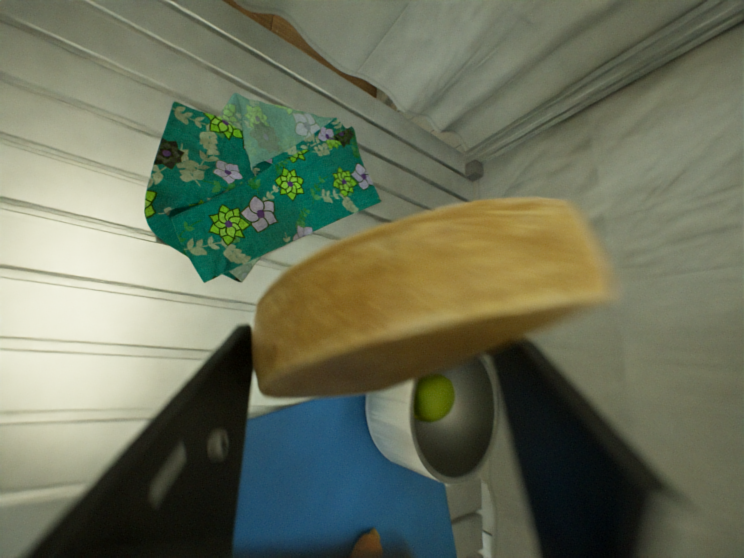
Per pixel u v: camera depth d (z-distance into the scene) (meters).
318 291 0.071
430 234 0.065
